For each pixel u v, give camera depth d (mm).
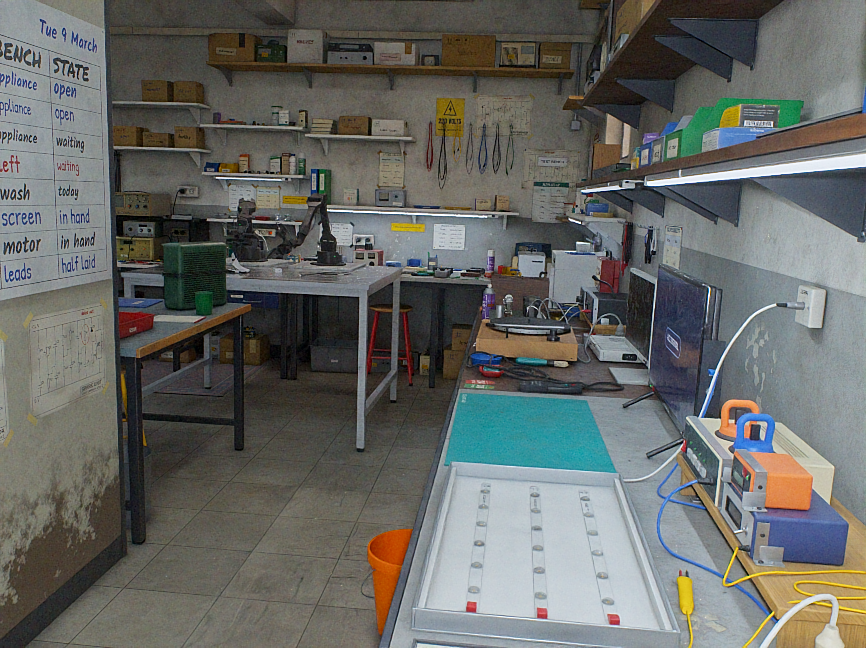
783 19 1659
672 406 1740
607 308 2955
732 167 1108
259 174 5722
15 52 2011
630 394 2170
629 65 2513
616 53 2534
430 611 942
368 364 5433
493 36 5353
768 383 1637
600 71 3084
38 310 2194
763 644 808
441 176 5813
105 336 2574
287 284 3898
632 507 1285
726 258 2000
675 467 1478
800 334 1474
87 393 2478
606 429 1826
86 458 2494
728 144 1332
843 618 884
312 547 2912
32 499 2212
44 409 2247
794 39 1587
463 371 2385
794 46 1585
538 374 2377
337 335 6098
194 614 2422
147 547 2859
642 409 2016
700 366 1507
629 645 922
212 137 5931
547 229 5803
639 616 995
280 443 4099
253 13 5405
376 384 5451
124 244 5703
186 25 5808
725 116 1394
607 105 3520
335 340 5996
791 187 1231
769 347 1642
